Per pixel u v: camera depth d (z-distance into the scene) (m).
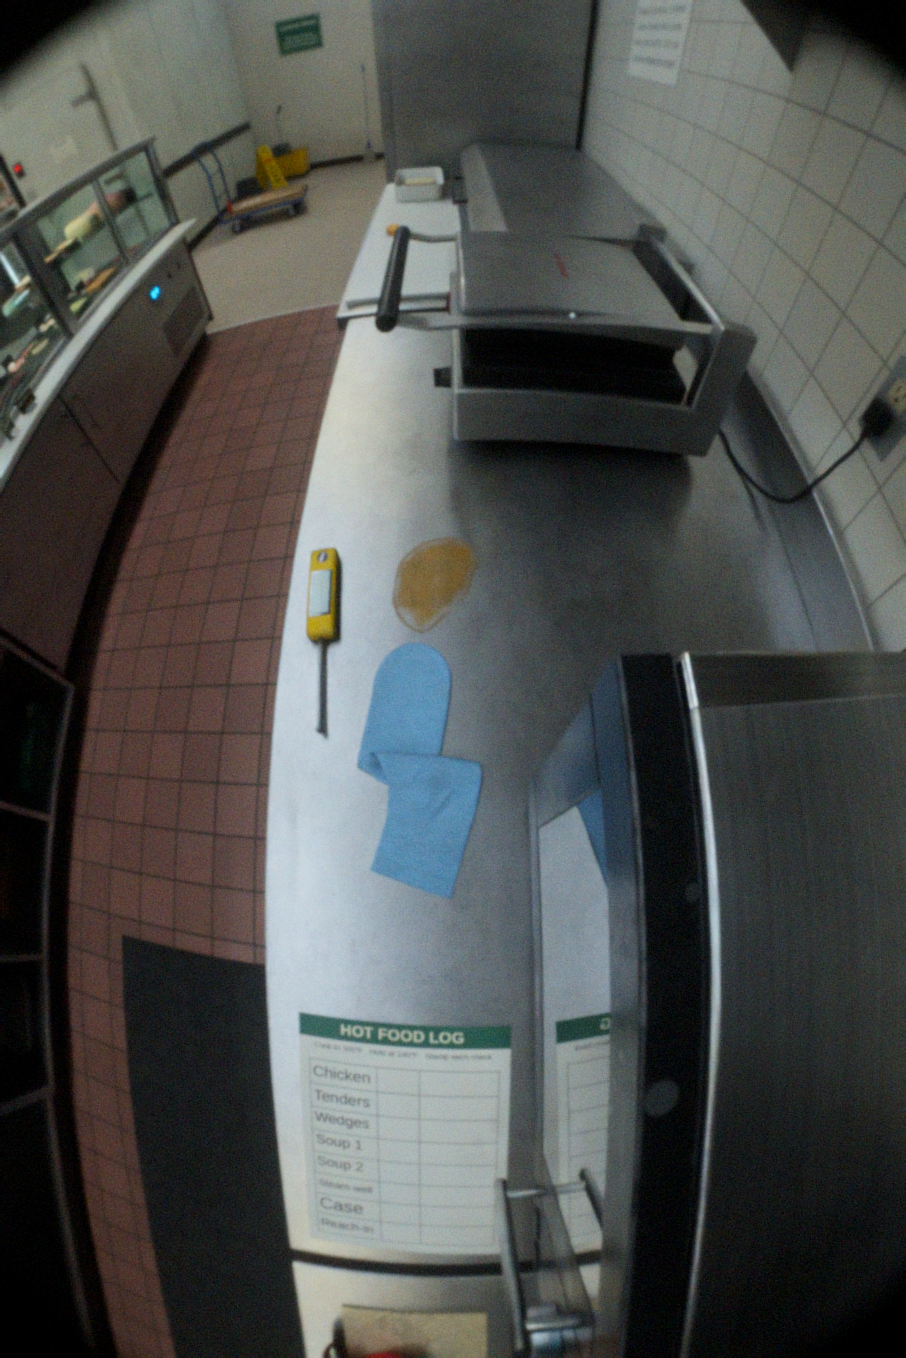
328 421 0.650
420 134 1.064
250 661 1.502
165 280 1.644
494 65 0.822
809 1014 0.128
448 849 0.442
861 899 0.142
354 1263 0.284
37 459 1.102
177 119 2.137
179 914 1.214
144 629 1.558
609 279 0.489
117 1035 1.046
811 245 0.375
